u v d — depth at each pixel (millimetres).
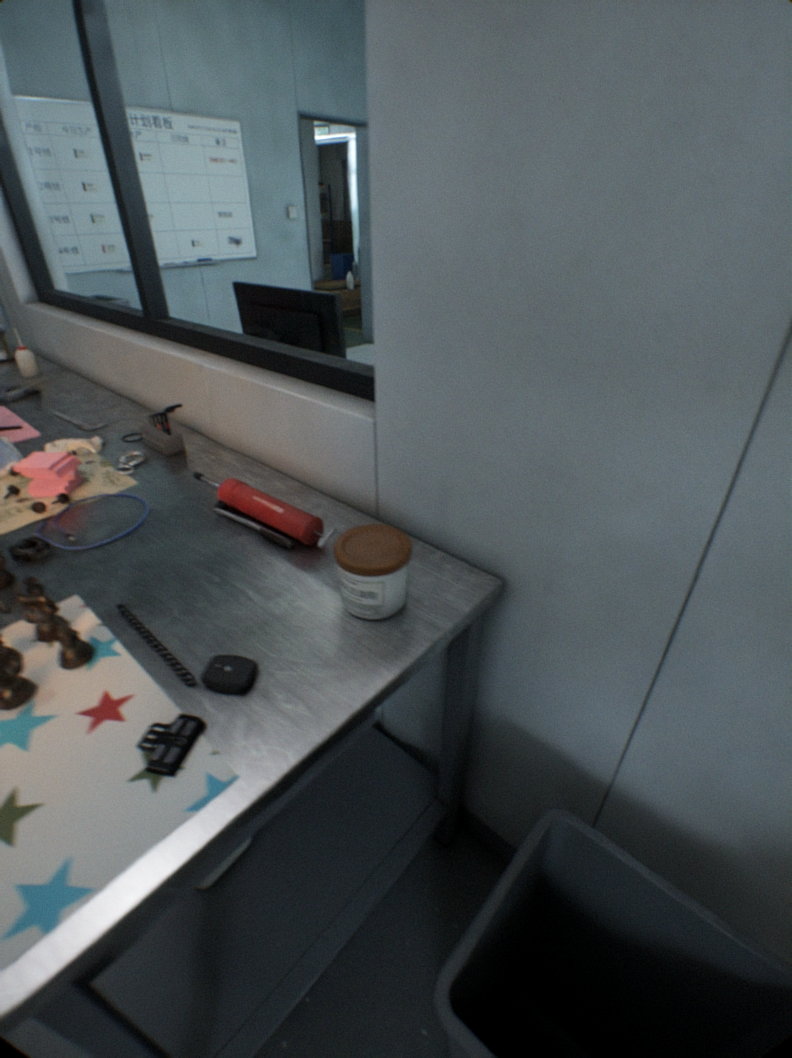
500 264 634
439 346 747
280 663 684
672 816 810
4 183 1810
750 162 439
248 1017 842
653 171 490
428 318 740
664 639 692
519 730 985
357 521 991
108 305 1677
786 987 586
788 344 475
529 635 863
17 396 1611
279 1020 842
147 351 1406
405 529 970
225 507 1009
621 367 587
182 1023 833
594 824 954
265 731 594
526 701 936
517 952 936
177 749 557
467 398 752
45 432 1377
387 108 647
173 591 809
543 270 601
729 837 750
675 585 650
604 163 514
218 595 802
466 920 1129
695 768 742
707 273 495
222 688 643
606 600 731
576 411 646
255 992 871
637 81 468
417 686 1168
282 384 1085
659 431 587
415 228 693
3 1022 368
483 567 871
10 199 1839
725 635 631
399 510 959
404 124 641
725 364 516
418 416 831
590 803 931
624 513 658
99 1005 484
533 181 567
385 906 1153
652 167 489
